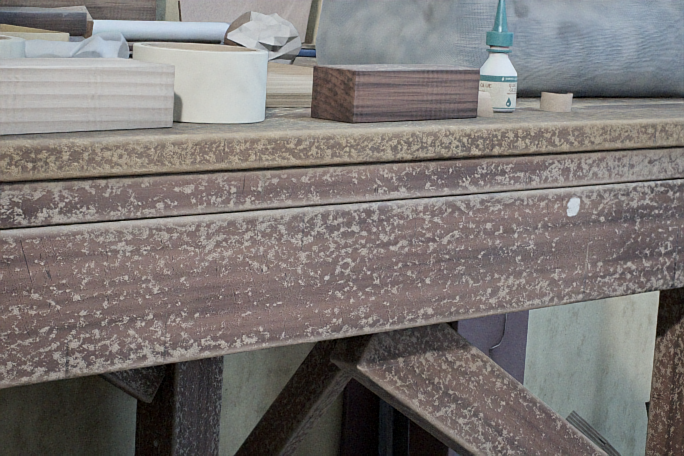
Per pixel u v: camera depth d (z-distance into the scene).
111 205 1.056
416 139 1.228
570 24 1.558
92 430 2.205
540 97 1.580
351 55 1.610
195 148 1.089
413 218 1.244
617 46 1.584
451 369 1.355
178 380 2.128
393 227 1.231
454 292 1.287
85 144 1.031
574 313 2.864
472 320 2.362
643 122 1.411
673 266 1.478
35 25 1.655
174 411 2.133
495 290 1.320
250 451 2.070
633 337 2.990
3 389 2.102
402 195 1.233
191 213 1.102
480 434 1.392
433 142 1.240
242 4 2.198
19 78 1.020
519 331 2.436
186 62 1.151
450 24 1.511
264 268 1.151
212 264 1.119
